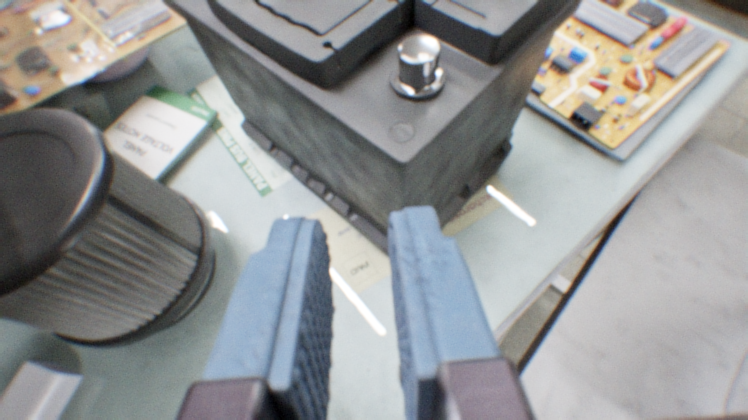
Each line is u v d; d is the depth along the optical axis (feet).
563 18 0.752
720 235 1.370
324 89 0.670
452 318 0.186
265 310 0.197
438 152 0.737
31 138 0.732
